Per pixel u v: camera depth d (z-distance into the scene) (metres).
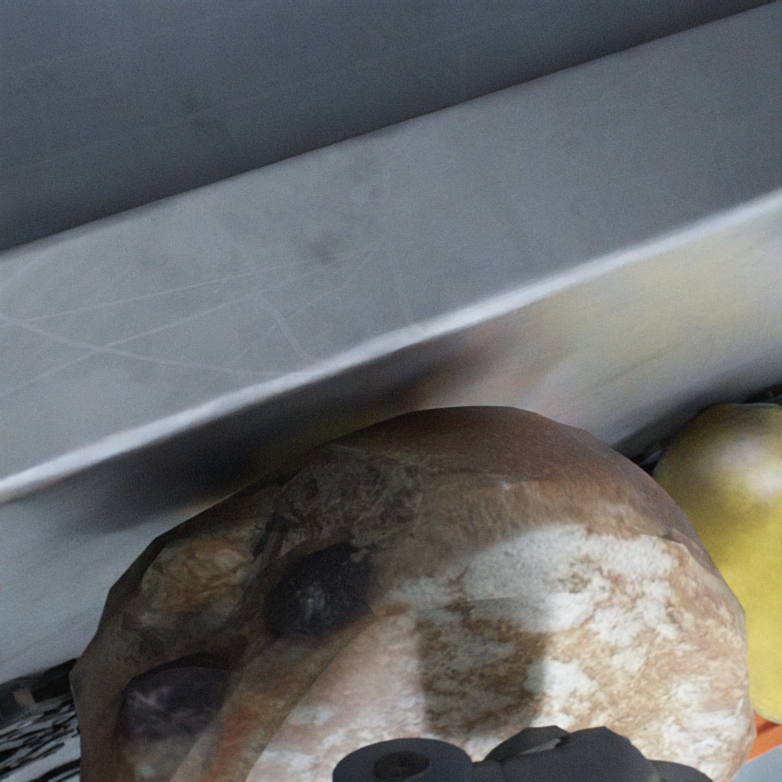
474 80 0.282
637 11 0.295
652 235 0.260
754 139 0.271
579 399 0.350
